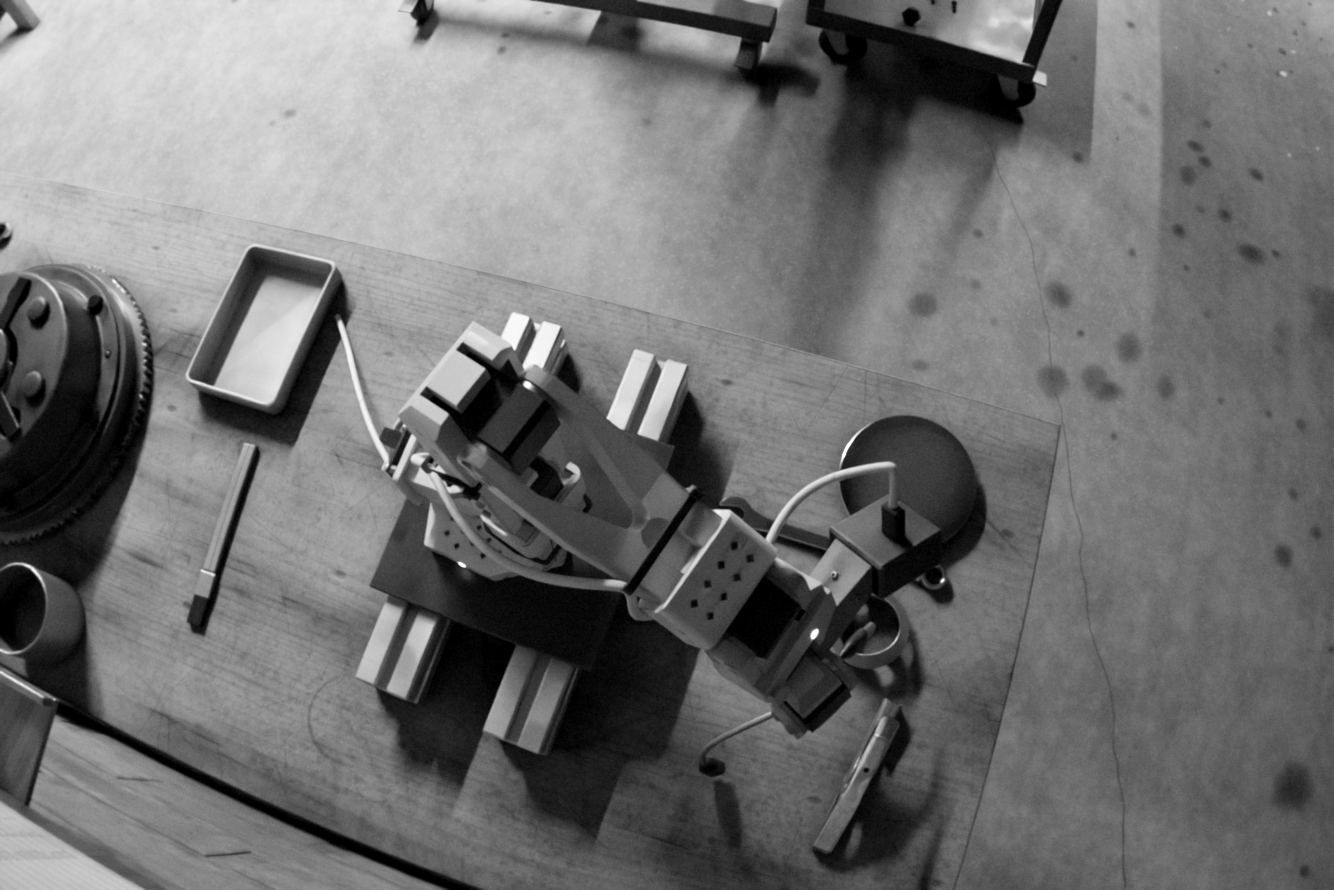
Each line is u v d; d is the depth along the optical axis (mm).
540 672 628
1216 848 1346
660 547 410
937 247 1728
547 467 514
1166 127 1813
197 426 734
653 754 640
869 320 1684
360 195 1822
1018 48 1715
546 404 402
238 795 674
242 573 693
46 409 665
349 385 739
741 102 1854
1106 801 1392
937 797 620
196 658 672
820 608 457
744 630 421
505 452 395
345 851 625
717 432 713
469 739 648
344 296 766
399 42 1957
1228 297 1676
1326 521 1518
